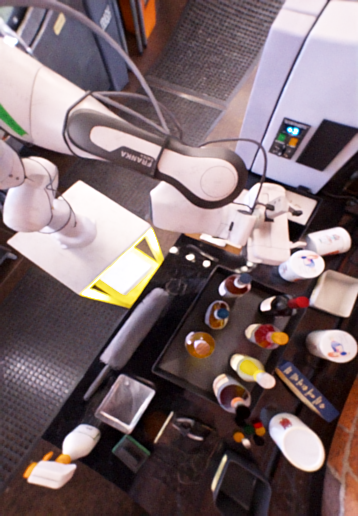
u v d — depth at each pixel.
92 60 2.174
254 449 0.852
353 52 0.626
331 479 0.817
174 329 0.959
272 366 0.856
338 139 0.788
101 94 0.362
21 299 2.084
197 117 2.507
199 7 2.808
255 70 2.641
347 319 0.951
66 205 0.872
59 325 2.030
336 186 1.095
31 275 2.135
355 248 1.021
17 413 1.867
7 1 0.376
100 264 1.046
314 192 1.060
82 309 2.049
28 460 1.804
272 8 2.772
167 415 0.885
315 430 0.862
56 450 1.808
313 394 0.795
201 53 2.703
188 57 2.697
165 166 0.370
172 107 2.555
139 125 2.513
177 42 2.753
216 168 0.365
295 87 0.712
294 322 0.899
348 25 0.624
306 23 0.639
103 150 0.363
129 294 1.857
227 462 0.784
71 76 2.069
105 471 0.850
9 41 1.745
